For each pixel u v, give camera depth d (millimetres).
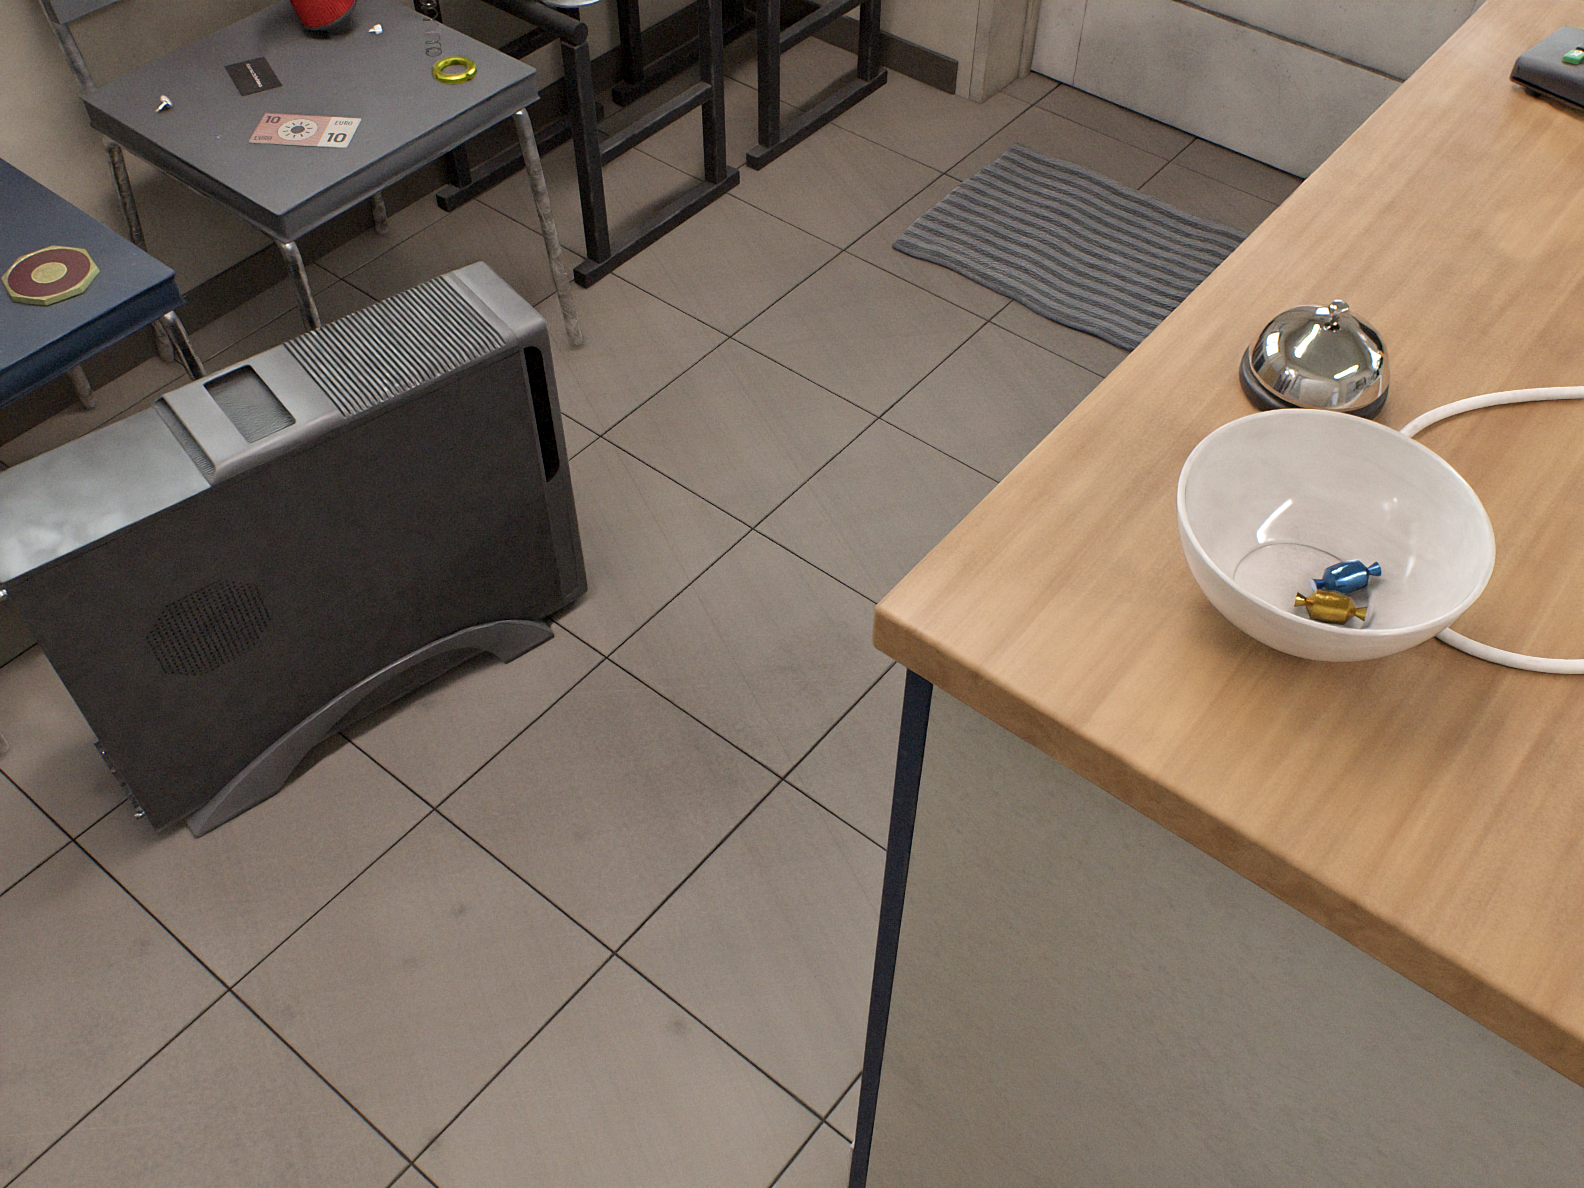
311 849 1729
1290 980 742
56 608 1431
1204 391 856
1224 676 718
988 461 2172
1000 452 2185
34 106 1966
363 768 1805
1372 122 1048
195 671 1600
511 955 1642
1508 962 619
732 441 2195
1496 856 653
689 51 2880
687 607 1980
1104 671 719
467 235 2526
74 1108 1525
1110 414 842
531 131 2039
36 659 1912
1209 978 790
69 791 1779
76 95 2006
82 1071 1551
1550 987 612
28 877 1701
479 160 2661
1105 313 2392
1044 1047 973
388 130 1864
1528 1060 660
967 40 2748
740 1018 1596
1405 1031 706
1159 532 781
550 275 2455
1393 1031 712
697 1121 1522
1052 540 777
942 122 2776
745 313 2394
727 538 2064
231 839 1738
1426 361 875
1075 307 2400
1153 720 700
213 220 2281
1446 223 968
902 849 932
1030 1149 1093
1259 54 2560
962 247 2507
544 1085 1545
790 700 1879
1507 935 627
